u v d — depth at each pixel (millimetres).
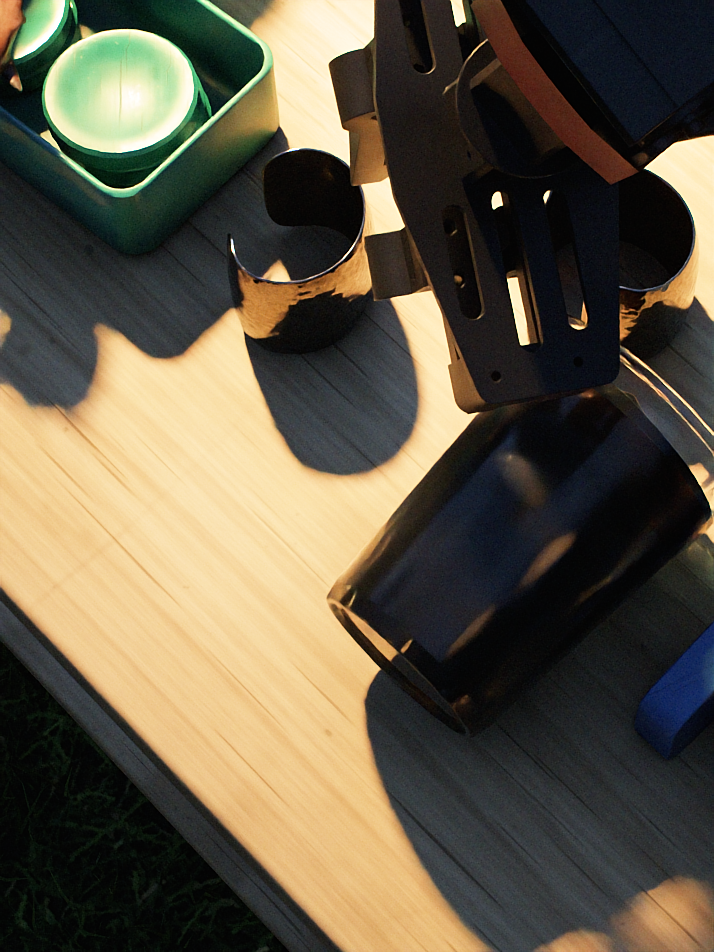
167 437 852
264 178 859
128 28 928
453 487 761
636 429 753
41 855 1408
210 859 1239
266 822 788
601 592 761
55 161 856
